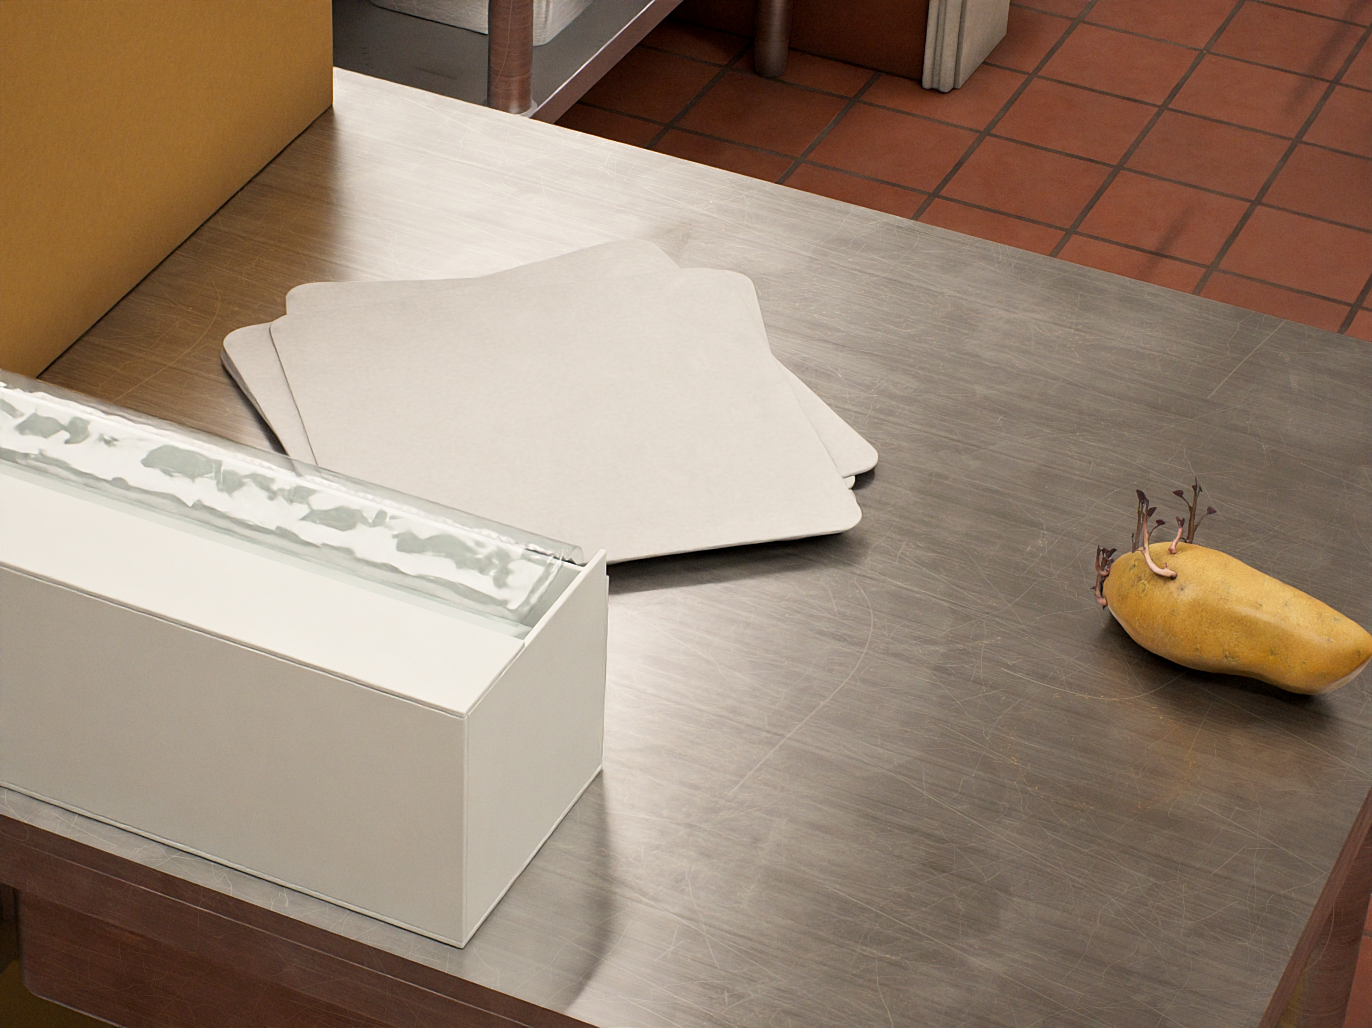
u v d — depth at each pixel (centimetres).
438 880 130.3
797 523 153.5
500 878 133.4
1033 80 383.6
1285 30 396.4
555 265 171.8
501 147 182.6
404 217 176.2
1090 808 140.3
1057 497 158.3
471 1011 131.2
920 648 148.5
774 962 131.9
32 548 132.1
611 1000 129.8
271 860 133.7
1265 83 385.5
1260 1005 131.1
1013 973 132.0
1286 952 133.7
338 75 188.3
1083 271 174.9
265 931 133.9
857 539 154.9
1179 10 399.3
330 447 156.7
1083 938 133.8
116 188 165.1
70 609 131.1
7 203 155.7
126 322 166.9
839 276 173.4
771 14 376.3
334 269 171.8
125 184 165.8
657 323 166.6
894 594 151.6
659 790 140.0
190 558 132.0
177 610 129.3
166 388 162.4
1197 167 369.1
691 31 389.5
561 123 370.7
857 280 173.2
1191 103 380.9
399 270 172.0
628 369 163.1
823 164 365.9
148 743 133.2
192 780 133.2
